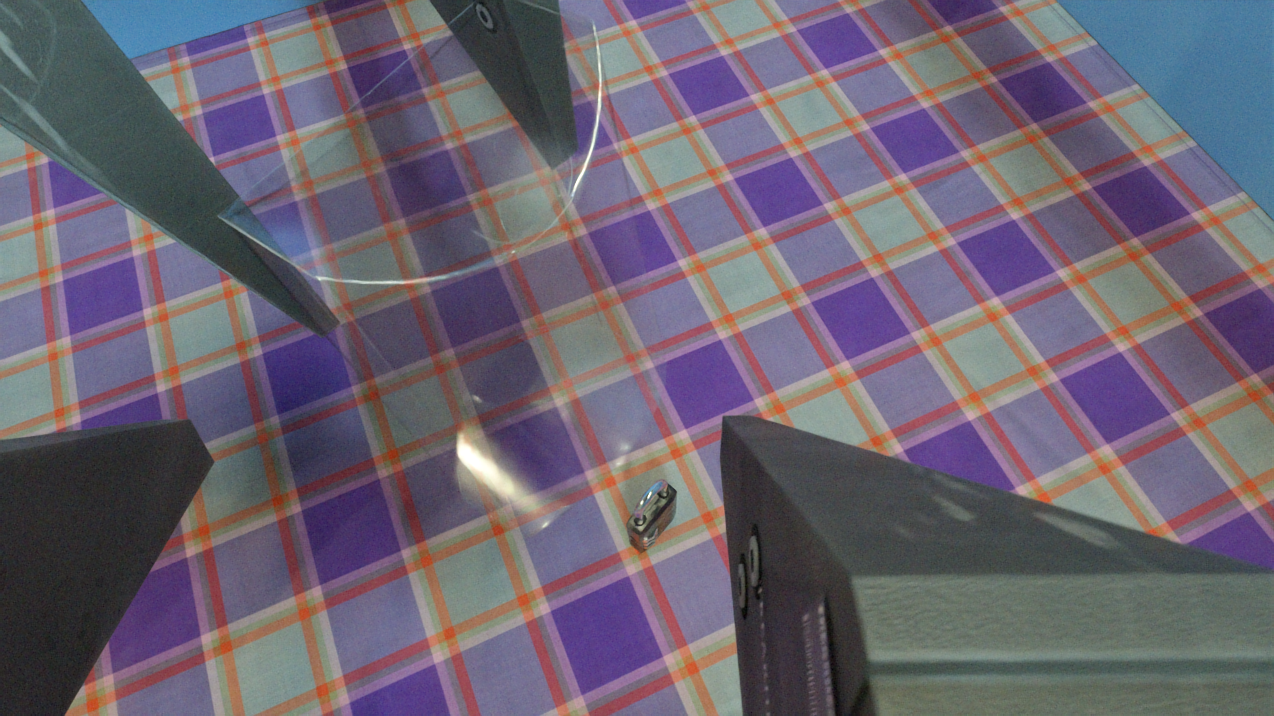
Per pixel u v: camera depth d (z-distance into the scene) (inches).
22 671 3.86
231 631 15.98
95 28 4.65
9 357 18.87
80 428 18.02
